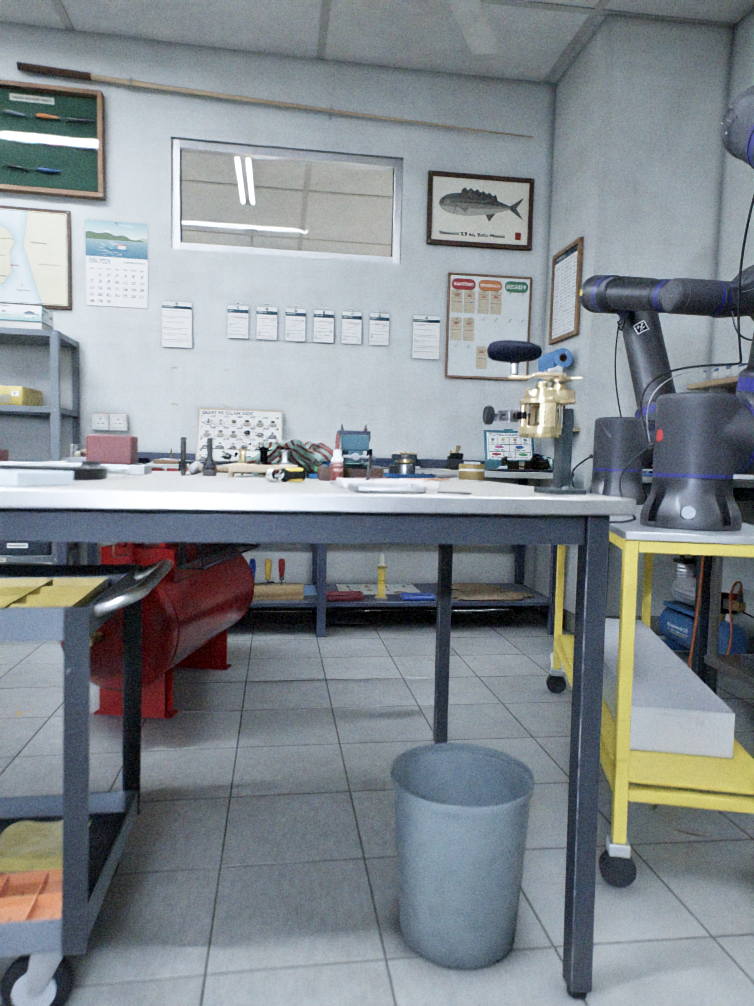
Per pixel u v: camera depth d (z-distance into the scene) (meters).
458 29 3.419
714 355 3.443
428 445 3.912
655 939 1.291
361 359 3.827
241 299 3.717
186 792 1.787
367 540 1.048
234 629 3.439
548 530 1.087
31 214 3.534
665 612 3.203
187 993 1.134
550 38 3.477
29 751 2.014
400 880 1.261
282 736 2.150
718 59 3.373
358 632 3.436
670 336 3.434
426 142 3.799
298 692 2.550
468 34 2.870
